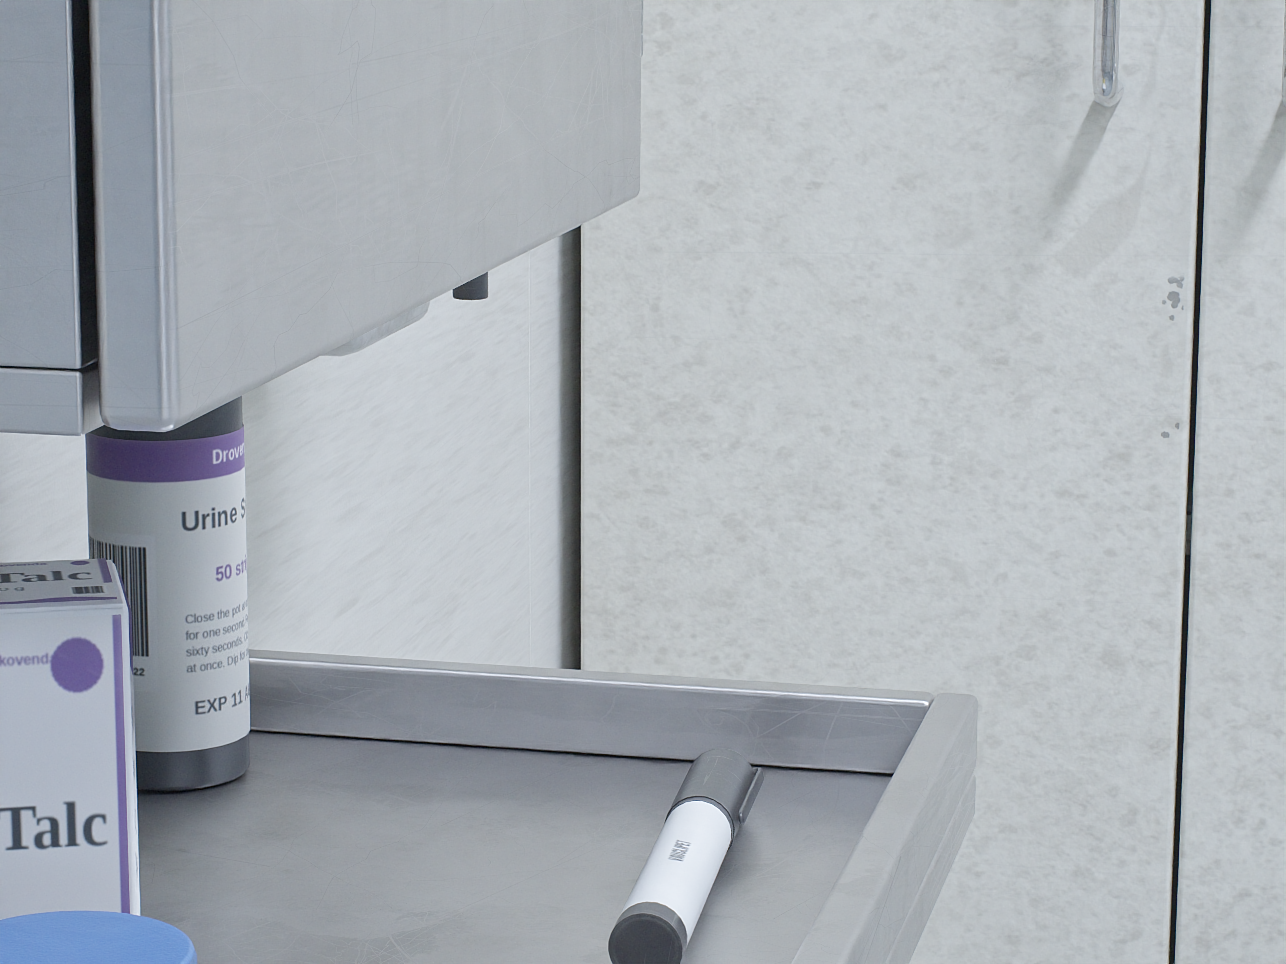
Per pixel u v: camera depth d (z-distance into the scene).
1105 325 1.474
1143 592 1.494
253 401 1.130
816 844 0.854
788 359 1.509
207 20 0.540
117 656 0.639
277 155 0.577
